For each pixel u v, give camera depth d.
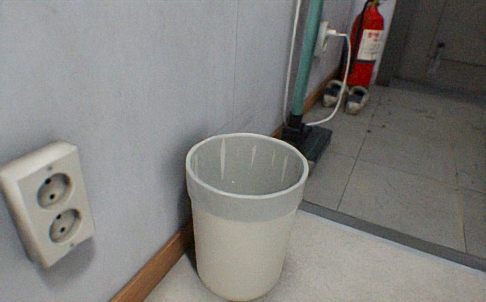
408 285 0.655
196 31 0.514
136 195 0.493
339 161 1.051
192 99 0.558
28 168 0.294
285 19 0.856
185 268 0.649
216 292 0.597
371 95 1.623
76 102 0.352
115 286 0.508
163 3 0.430
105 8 0.351
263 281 0.582
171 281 0.621
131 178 0.471
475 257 0.731
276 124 1.050
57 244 0.342
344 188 0.925
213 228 0.510
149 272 0.573
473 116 1.491
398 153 1.128
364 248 0.733
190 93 0.547
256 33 0.718
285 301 0.604
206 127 0.630
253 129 0.870
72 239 0.360
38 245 0.321
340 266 0.684
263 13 0.722
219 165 0.632
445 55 1.713
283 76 0.975
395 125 1.330
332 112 1.398
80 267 0.426
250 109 0.810
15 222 0.317
